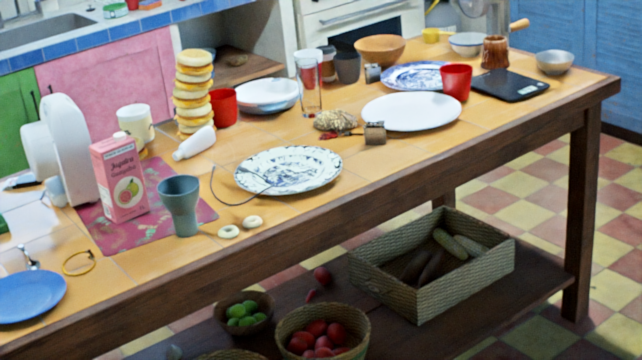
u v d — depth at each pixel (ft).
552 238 10.539
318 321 8.092
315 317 8.216
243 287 5.894
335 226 6.242
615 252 10.059
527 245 9.289
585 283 8.699
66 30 12.403
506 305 8.313
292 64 13.322
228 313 8.422
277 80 8.045
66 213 6.284
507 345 8.709
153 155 7.114
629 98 12.357
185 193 5.499
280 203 6.058
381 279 8.441
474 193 11.880
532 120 6.993
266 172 6.504
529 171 12.310
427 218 9.375
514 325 9.008
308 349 7.950
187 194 5.509
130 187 5.988
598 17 12.307
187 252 5.560
